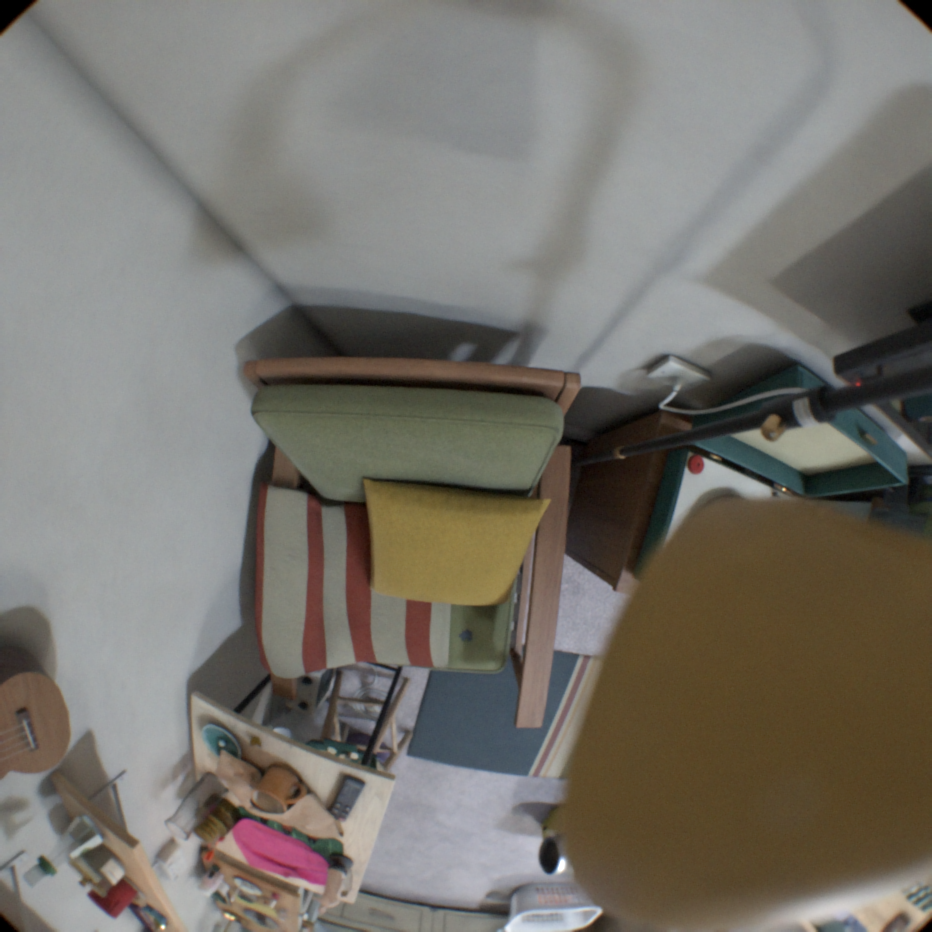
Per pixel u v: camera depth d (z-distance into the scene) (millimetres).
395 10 106
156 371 421
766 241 224
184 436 529
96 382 314
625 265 356
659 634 64
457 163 271
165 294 382
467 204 331
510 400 524
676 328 442
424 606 893
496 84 171
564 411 609
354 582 888
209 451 612
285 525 730
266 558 728
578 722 65
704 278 319
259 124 221
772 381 393
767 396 387
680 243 285
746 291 304
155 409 442
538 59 140
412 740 1281
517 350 719
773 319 322
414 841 1257
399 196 336
